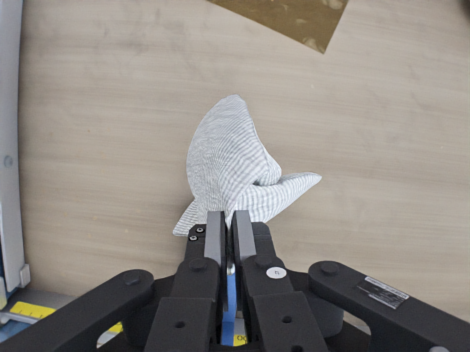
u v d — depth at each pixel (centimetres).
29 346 7.4
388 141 27.9
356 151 28.1
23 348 7.3
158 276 30.9
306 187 18.3
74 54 26.8
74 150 28.5
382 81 26.8
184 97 27.4
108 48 26.7
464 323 7.6
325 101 27.3
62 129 28.1
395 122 27.5
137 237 30.1
